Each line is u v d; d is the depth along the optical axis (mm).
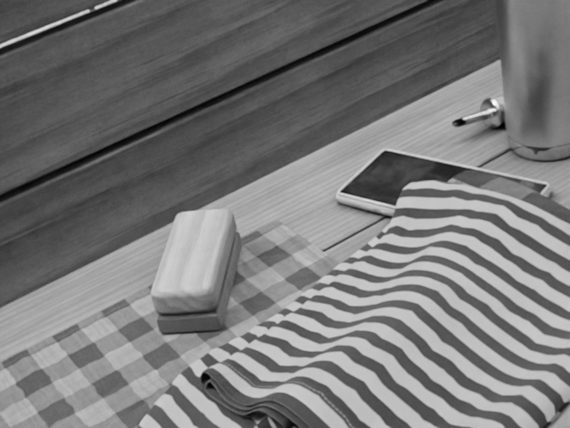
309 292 735
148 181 1056
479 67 1242
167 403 663
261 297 769
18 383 736
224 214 796
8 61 932
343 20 1111
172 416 657
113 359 740
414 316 645
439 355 631
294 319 700
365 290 710
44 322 791
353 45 1130
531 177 835
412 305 652
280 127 1119
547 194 801
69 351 756
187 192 1086
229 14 1035
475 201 724
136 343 750
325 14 1096
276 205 865
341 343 644
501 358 633
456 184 751
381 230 812
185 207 1092
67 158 999
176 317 743
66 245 1033
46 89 961
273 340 687
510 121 850
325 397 608
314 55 1120
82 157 1009
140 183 1052
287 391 615
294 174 899
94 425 688
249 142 1105
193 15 1014
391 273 716
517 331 648
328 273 749
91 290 813
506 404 594
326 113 1145
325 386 612
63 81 967
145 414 689
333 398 608
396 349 630
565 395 596
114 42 980
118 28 977
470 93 960
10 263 1008
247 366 671
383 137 924
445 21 1187
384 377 618
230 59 1055
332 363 625
